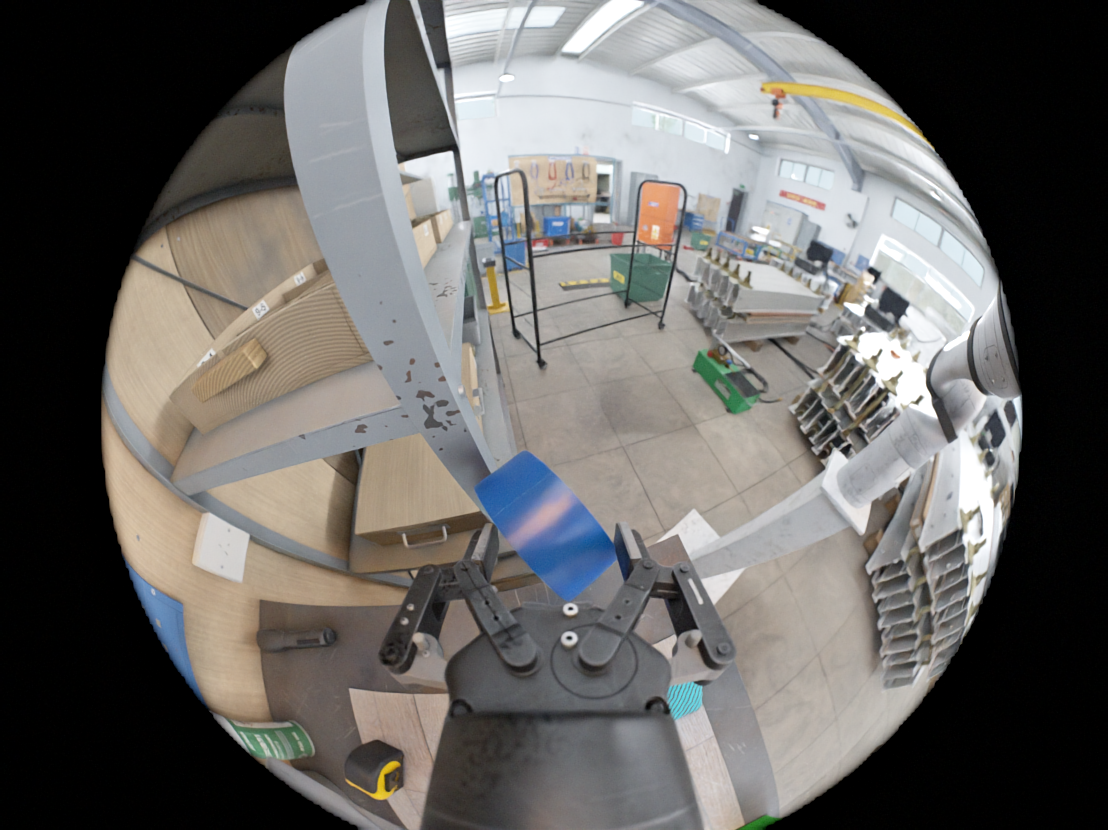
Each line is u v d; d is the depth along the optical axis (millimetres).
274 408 152
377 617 214
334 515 469
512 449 1236
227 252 167
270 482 298
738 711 129
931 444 121
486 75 2543
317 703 106
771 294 1602
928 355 1584
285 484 338
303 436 135
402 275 92
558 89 3199
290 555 284
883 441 213
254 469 133
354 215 64
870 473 231
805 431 1223
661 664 61
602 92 3361
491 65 2331
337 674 148
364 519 435
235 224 161
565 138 4366
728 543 625
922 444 137
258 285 277
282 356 141
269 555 240
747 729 108
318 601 307
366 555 470
